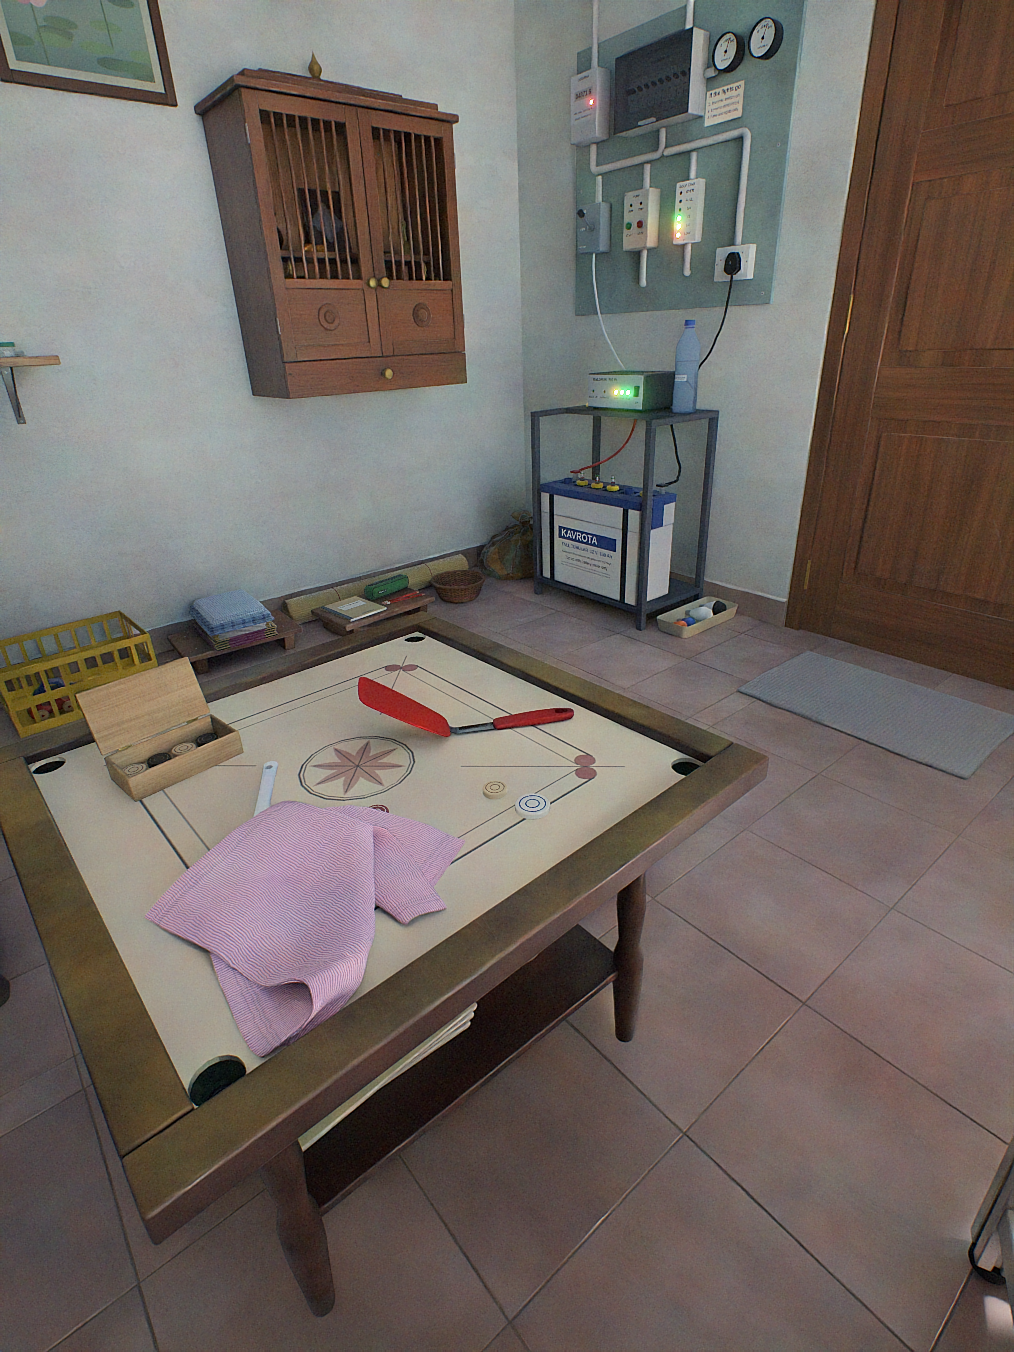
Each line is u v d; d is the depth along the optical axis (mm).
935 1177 882
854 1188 874
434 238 2464
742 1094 987
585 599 2832
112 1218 875
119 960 611
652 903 1320
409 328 2386
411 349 2408
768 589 2500
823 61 1884
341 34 2254
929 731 1820
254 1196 894
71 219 1971
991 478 1881
